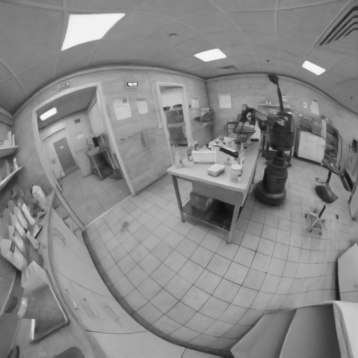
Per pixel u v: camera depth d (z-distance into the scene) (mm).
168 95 4677
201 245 1199
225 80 2992
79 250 869
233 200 888
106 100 1472
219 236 1250
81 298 255
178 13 292
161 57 1559
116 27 341
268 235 1059
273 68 1509
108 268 1018
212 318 477
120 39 661
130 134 1978
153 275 959
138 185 2353
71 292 223
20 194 518
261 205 1477
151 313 583
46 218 569
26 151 635
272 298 412
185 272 957
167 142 2705
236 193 810
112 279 897
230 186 776
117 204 2113
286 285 443
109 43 650
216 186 905
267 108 2651
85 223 1723
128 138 1968
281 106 922
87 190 2873
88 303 264
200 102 3399
